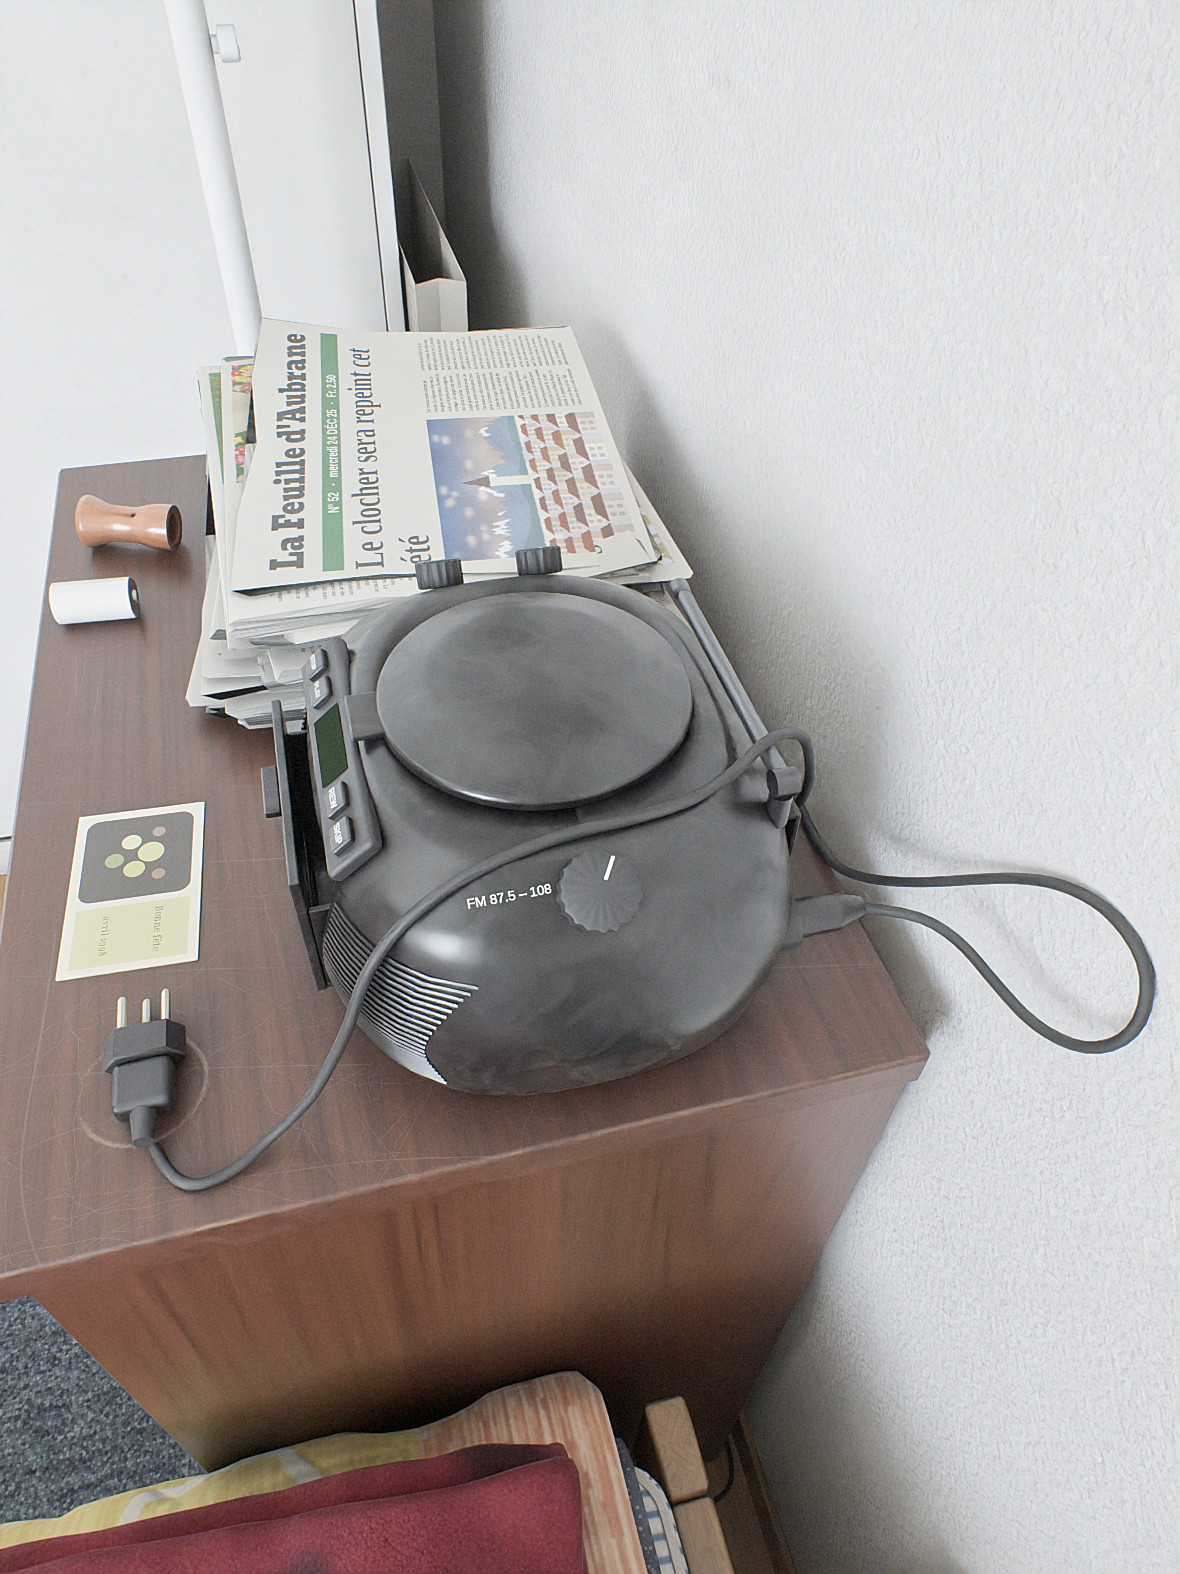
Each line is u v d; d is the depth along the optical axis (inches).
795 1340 34.43
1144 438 13.76
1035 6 14.35
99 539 29.00
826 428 22.07
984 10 15.34
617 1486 25.15
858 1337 28.95
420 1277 21.37
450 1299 22.67
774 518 25.34
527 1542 20.42
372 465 27.07
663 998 16.51
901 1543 28.41
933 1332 24.33
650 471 33.98
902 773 21.39
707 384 28.05
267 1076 18.85
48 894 21.43
